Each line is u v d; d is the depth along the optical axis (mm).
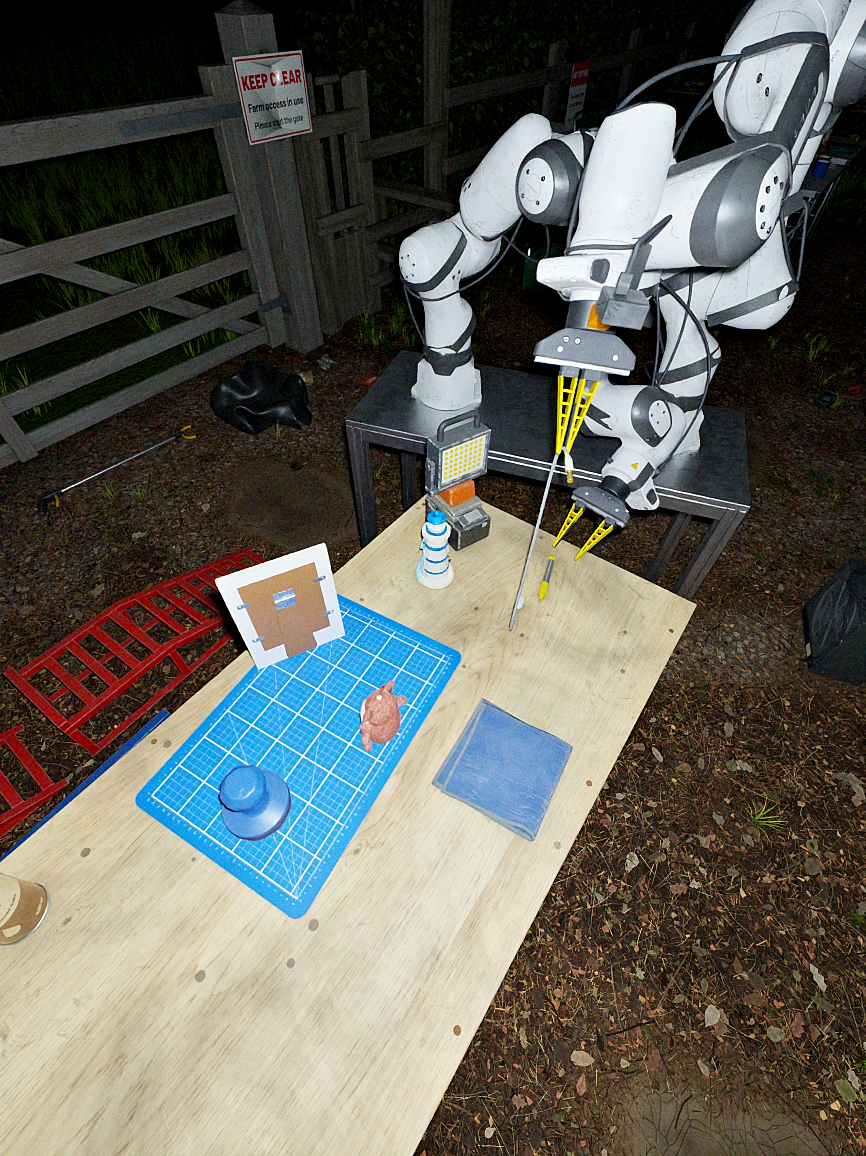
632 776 1583
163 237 4133
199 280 2578
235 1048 569
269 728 800
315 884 667
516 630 928
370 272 3428
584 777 763
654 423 942
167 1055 564
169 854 689
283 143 2524
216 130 2350
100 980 604
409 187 3487
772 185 530
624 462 990
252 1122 533
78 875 672
